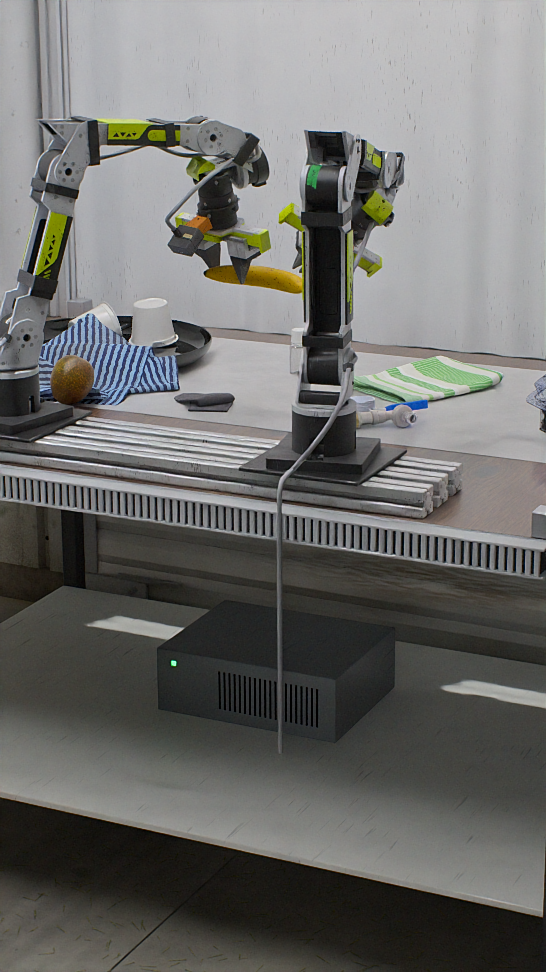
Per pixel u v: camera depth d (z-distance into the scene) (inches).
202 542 172.87
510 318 143.83
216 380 138.11
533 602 159.86
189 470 113.55
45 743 134.92
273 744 134.55
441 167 143.34
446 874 116.83
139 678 145.82
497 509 109.59
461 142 141.91
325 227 108.83
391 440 123.08
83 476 116.32
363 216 118.78
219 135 121.83
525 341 144.18
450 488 111.78
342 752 133.25
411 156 143.93
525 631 160.91
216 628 142.43
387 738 135.38
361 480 108.85
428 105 142.57
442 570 162.61
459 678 145.46
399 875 116.75
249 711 136.94
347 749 133.70
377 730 136.66
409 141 143.66
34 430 119.09
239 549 171.36
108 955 125.54
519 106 139.31
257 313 152.51
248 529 111.09
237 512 110.96
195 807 125.47
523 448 121.17
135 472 115.20
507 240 142.37
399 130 143.65
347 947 126.31
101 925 129.15
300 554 168.52
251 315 153.00
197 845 139.78
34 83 153.55
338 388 135.74
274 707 135.95
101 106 154.09
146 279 156.37
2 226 151.65
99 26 152.25
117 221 155.83
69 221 118.86
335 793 127.28
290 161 148.13
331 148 113.00
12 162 152.33
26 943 127.01
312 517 108.90
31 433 118.44
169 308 156.62
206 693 138.13
